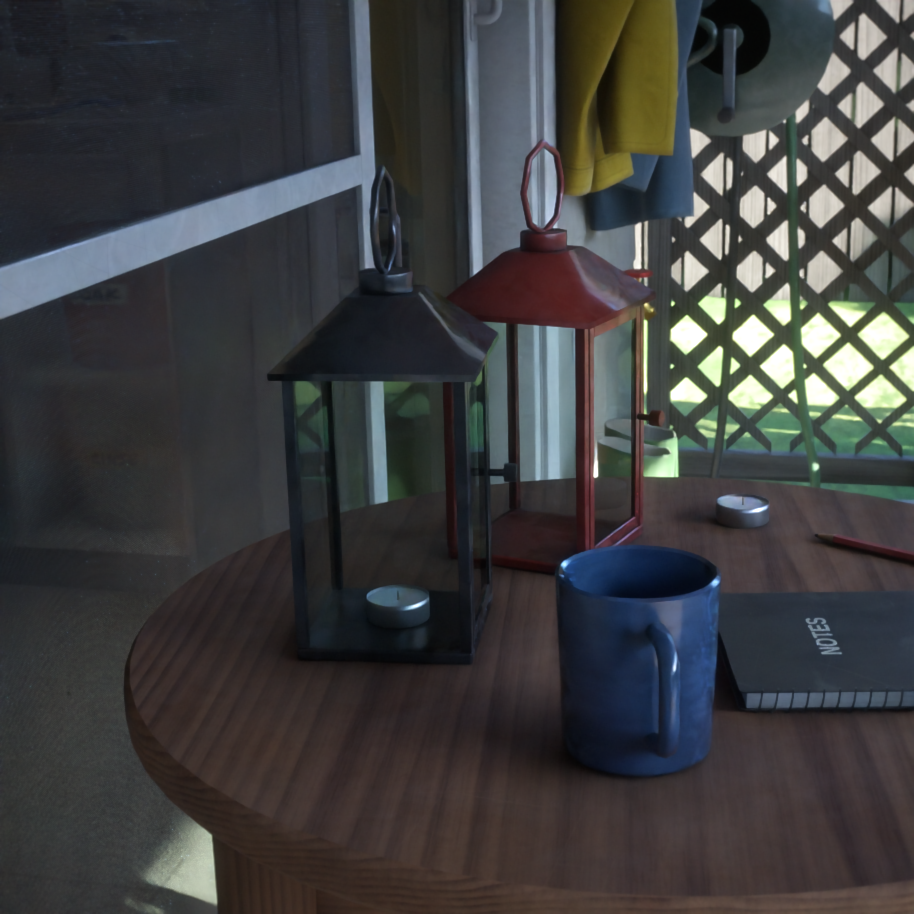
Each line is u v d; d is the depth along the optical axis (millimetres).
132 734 882
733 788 774
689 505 1210
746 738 826
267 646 963
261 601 1037
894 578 1047
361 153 1582
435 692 892
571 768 799
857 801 758
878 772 786
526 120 2361
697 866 705
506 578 1067
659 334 3507
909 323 3384
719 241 5992
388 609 960
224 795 782
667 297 3481
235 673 925
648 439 2831
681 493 1240
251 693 897
